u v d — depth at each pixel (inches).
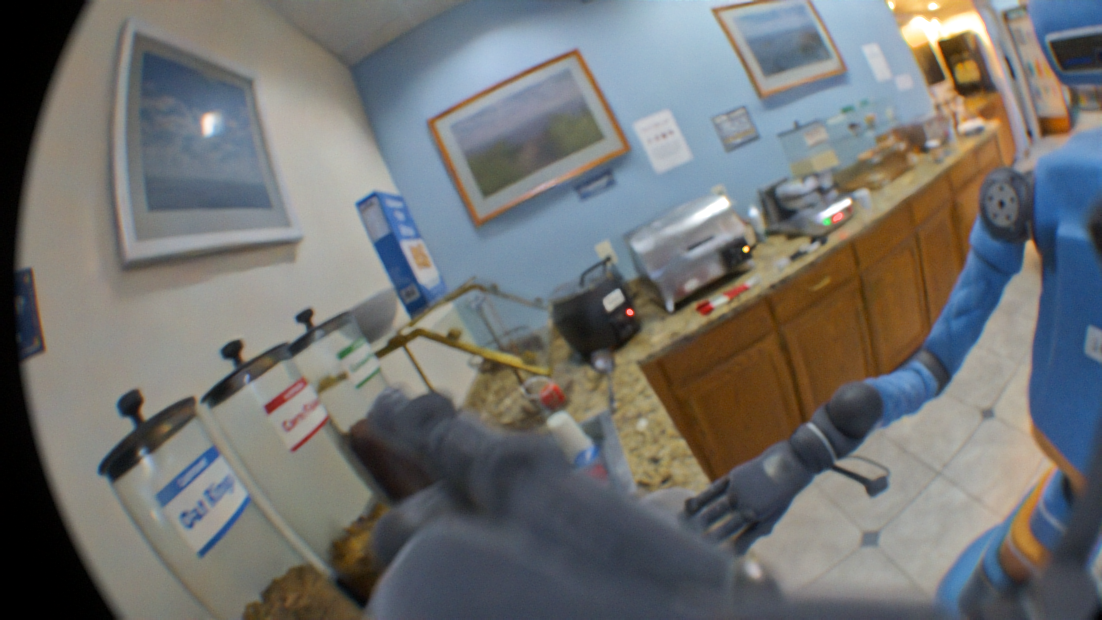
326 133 42.09
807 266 51.05
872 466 47.95
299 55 37.01
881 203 55.26
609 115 67.26
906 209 53.75
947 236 56.81
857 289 53.59
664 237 57.57
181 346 11.91
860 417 13.17
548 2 62.47
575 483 2.43
